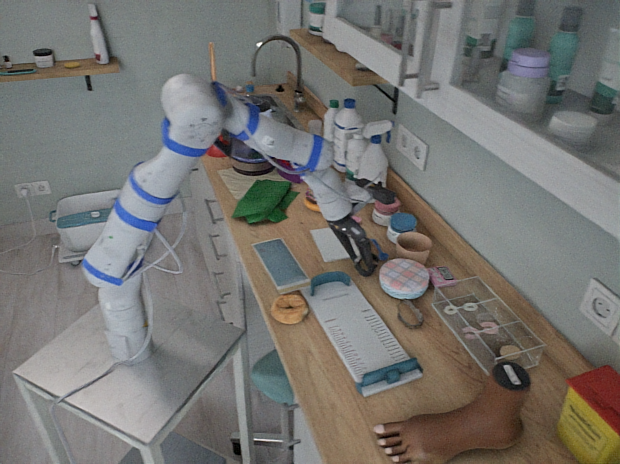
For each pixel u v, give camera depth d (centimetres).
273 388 148.2
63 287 266.3
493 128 75.6
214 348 129.7
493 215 127.6
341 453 93.5
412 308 124.5
